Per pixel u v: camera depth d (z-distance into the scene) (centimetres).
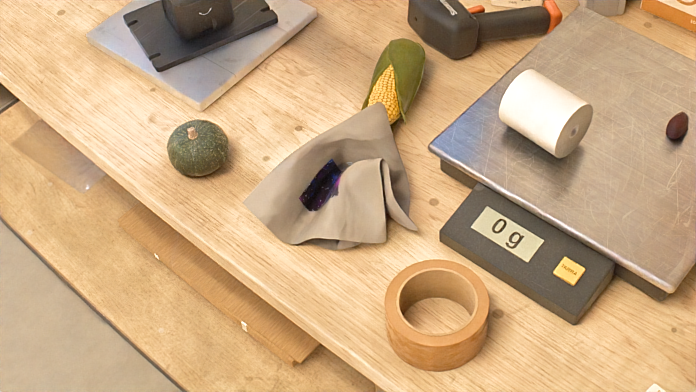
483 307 96.3
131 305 180.4
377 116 110.3
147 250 190.2
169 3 128.3
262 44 130.7
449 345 93.1
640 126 113.9
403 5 139.2
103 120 122.3
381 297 103.0
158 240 188.8
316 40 133.7
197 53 128.6
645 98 117.3
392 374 96.0
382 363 97.0
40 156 208.5
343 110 123.8
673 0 134.0
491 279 104.7
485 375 95.9
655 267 98.9
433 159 117.7
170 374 169.9
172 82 125.2
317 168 110.6
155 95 125.7
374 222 107.0
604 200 105.7
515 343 98.7
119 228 194.2
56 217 195.9
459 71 129.1
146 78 127.7
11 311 202.7
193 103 123.2
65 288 207.9
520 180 107.9
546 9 132.9
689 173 108.4
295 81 127.7
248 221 110.6
